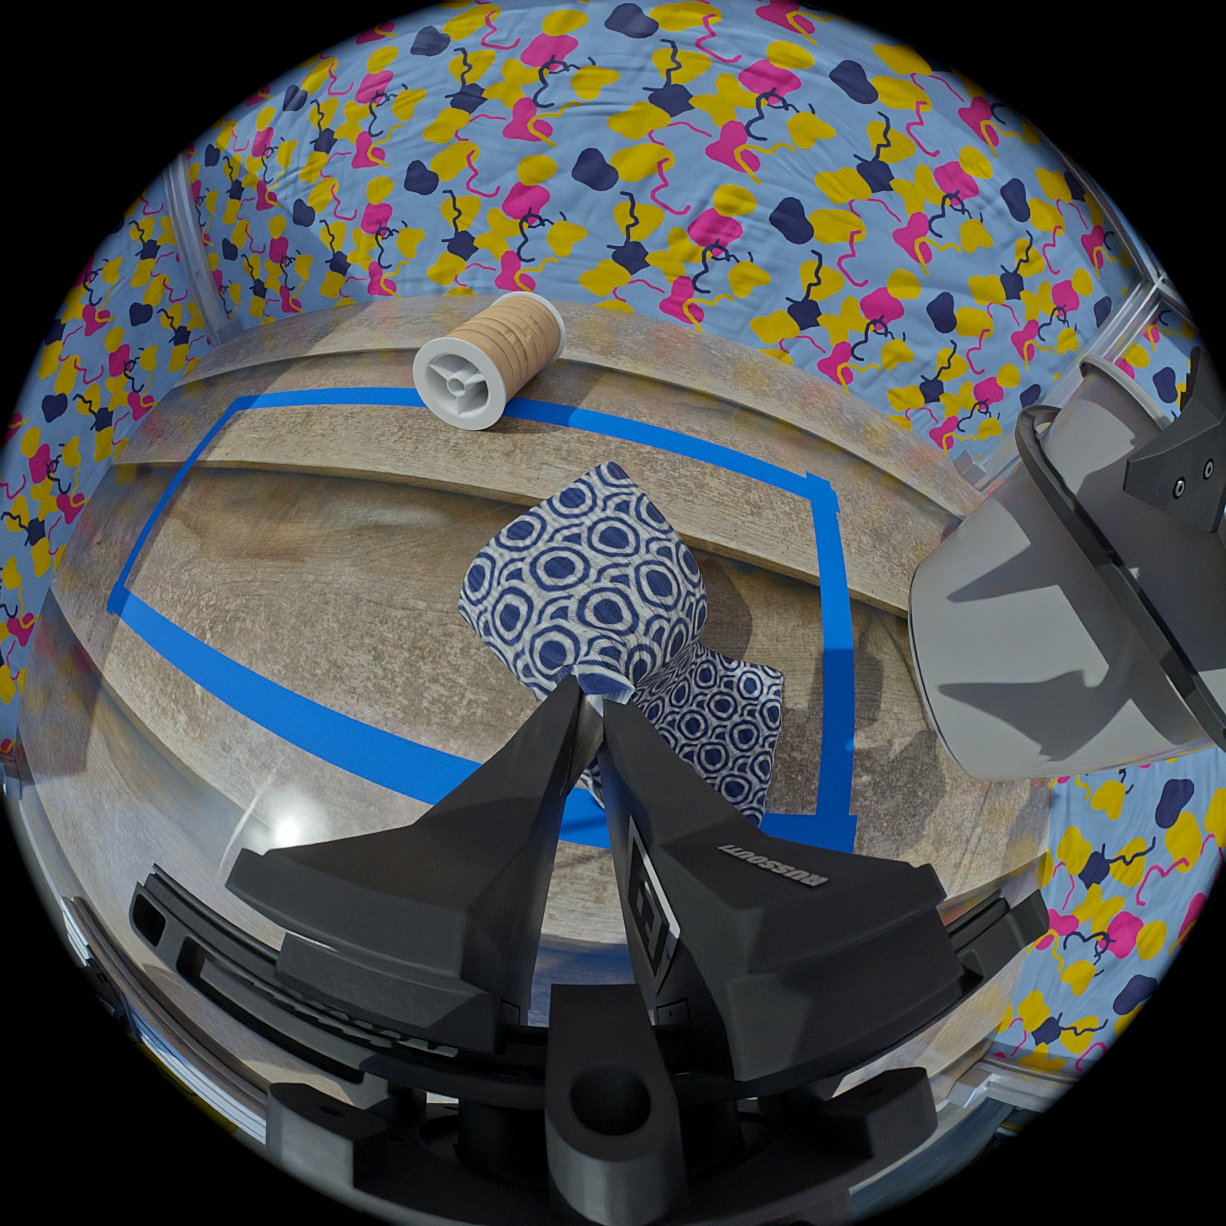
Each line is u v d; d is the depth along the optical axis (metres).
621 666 0.090
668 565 0.108
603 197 0.219
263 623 0.155
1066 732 0.100
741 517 0.243
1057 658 0.104
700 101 0.092
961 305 0.202
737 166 0.162
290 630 0.159
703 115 0.109
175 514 0.160
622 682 0.081
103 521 0.122
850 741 0.193
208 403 0.213
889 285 0.231
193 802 0.101
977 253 0.130
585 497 0.108
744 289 0.303
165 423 0.191
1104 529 0.067
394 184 0.164
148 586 0.133
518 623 0.096
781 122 0.096
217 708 0.129
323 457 0.206
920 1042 0.096
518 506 0.214
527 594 0.097
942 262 0.169
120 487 0.143
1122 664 0.062
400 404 0.237
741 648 0.204
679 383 0.300
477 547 0.199
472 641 0.179
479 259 0.292
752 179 0.172
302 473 0.198
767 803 0.172
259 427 0.209
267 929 0.089
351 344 0.271
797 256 0.244
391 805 0.140
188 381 0.227
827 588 0.234
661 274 0.306
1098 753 0.079
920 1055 0.088
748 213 0.212
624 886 0.063
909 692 0.216
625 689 0.080
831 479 0.286
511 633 0.097
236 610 0.153
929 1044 0.093
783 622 0.216
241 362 0.249
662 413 0.274
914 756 0.197
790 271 0.265
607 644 0.088
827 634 0.219
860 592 0.240
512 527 0.106
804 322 0.319
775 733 0.169
